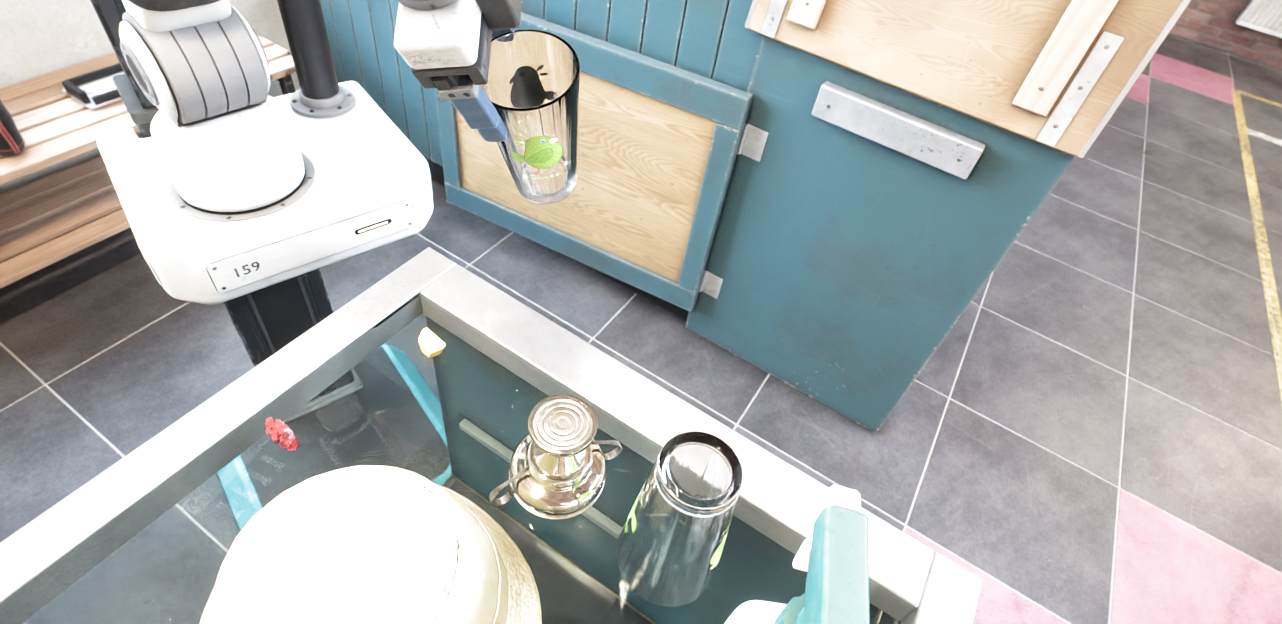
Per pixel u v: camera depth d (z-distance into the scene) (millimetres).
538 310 2001
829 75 1331
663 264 1857
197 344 1751
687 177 1631
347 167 853
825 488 622
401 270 747
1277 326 2442
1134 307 2405
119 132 842
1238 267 2684
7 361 1642
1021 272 2461
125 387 1634
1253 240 2850
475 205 2060
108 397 1609
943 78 1196
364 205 819
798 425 1829
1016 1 1096
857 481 1728
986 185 1284
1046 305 2344
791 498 610
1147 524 1754
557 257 2177
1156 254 2670
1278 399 2165
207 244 726
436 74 425
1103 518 1749
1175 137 3479
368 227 841
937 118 1262
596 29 1594
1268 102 4012
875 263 1526
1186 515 1792
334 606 383
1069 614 1550
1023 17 1100
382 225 854
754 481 617
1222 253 2742
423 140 2250
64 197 1817
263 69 696
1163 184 3096
